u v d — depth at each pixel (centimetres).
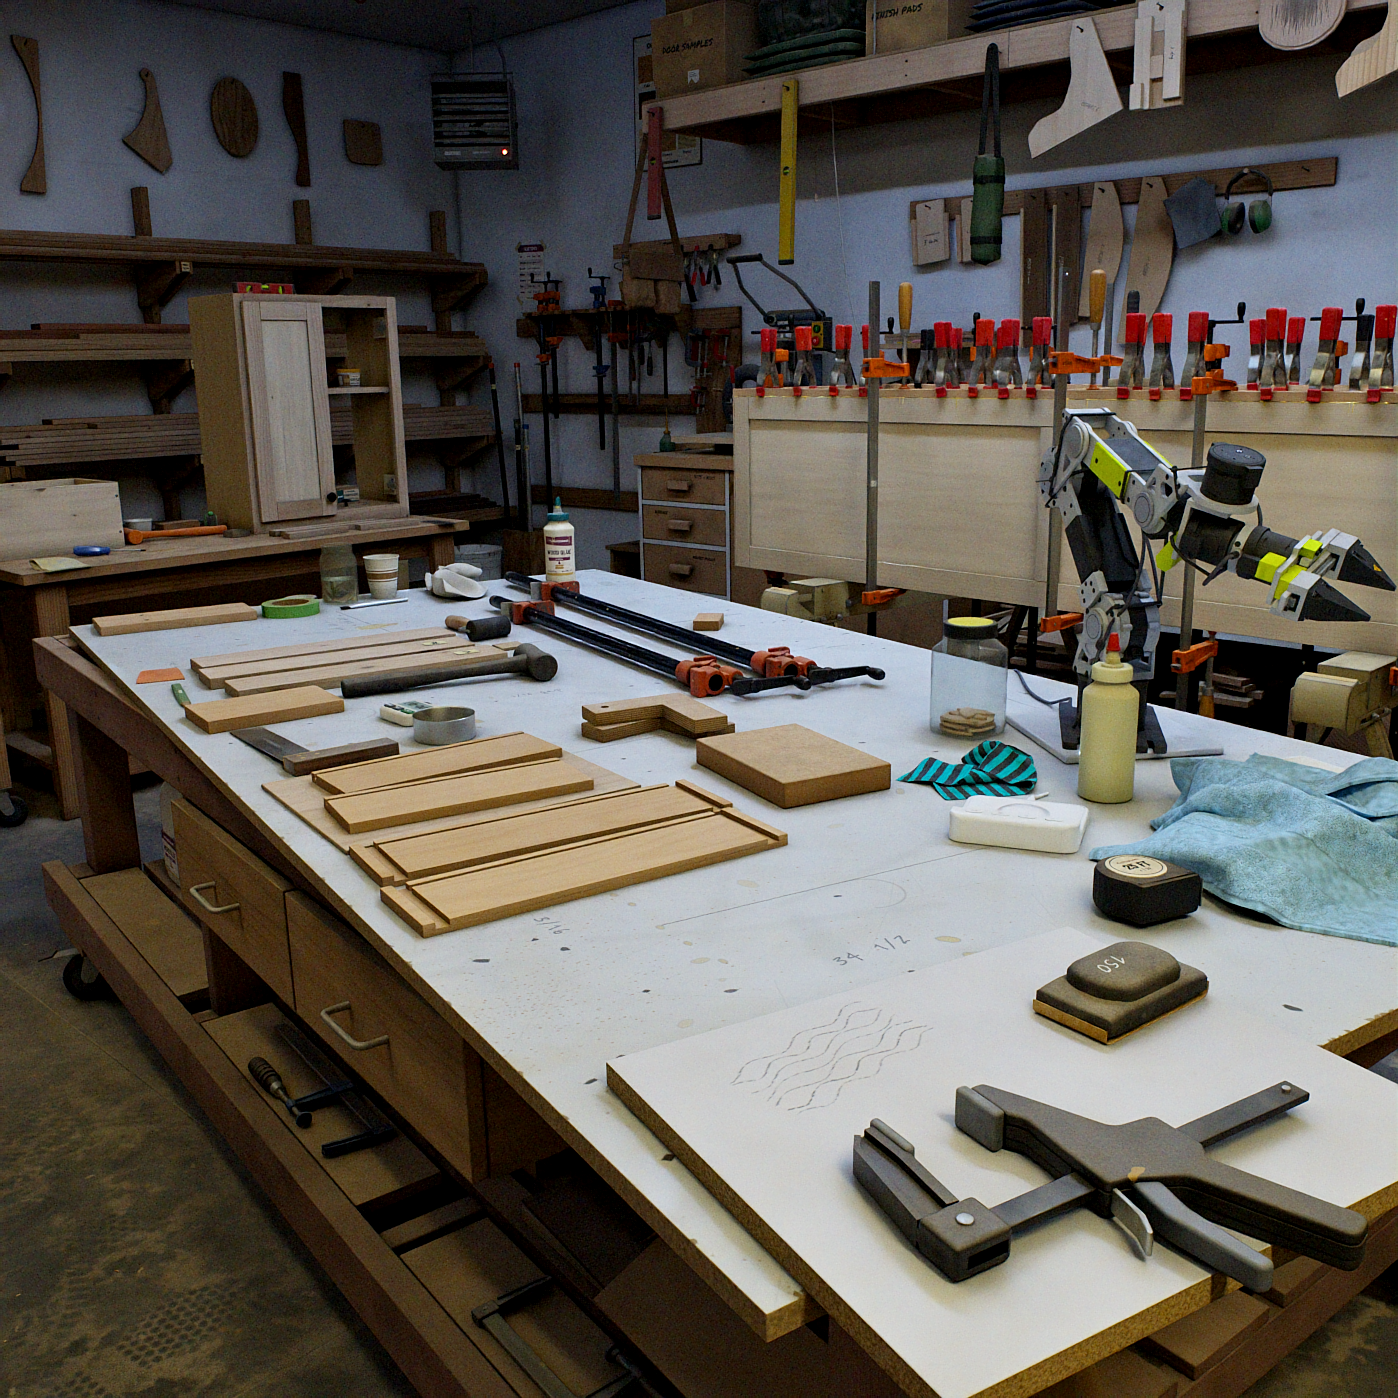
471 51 601.5
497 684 213.9
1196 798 133.6
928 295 516.4
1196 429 246.7
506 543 693.6
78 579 374.9
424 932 118.7
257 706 194.7
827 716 191.2
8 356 511.4
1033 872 131.7
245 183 610.9
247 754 177.0
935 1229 71.0
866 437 318.7
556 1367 134.8
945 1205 73.1
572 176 636.1
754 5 498.3
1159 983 97.6
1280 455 247.5
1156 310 456.6
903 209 516.8
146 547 407.4
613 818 145.7
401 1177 167.4
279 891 160.7
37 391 557.9
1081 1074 90.6
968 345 480.5
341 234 650.6
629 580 315.4
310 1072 192.9
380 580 294.2
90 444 539.6
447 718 187.2
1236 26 364.8
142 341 549.4
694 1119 86.1
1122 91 450.3
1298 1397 160.5
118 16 558.5
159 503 604.0
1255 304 433.8
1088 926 118.9
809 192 545.2
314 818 149.5
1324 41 393.1
